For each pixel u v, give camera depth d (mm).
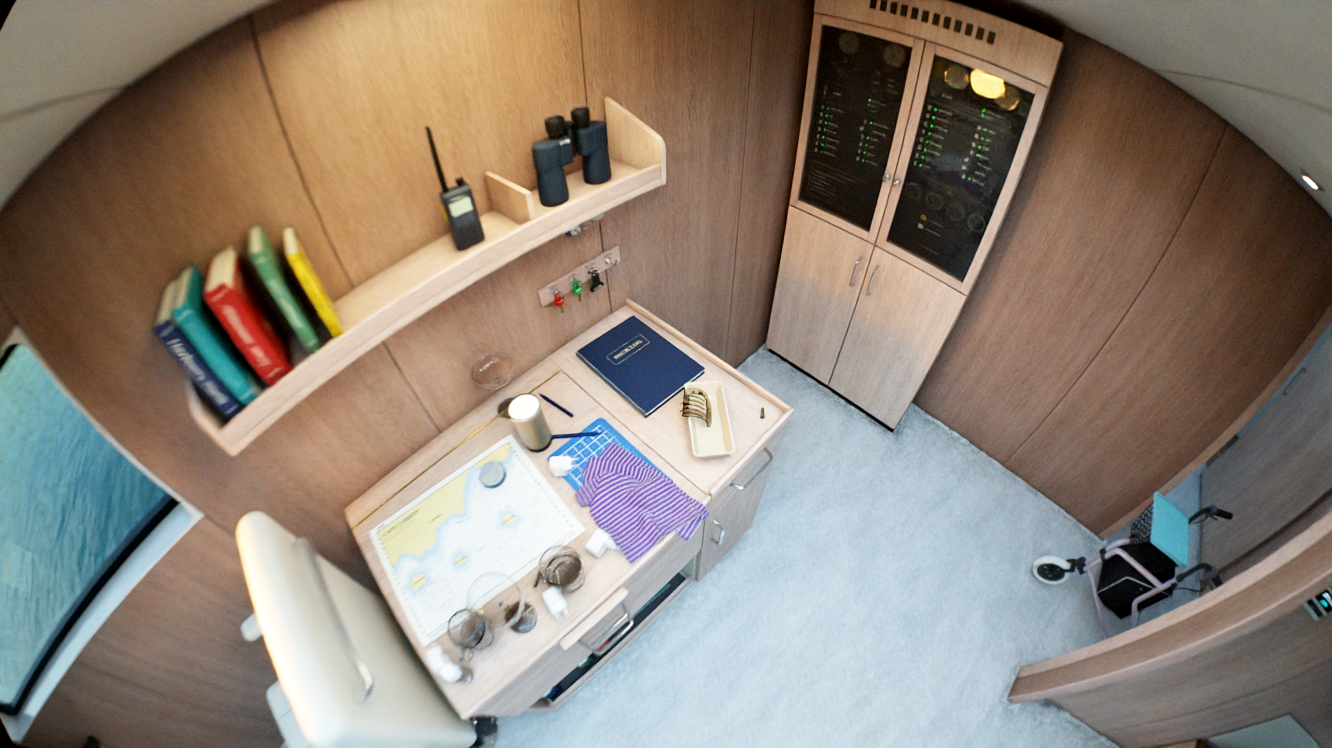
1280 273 569
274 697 688
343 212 637
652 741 1272
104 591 365
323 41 432
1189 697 611
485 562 888
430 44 579
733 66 1165
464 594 835
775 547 1780
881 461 2040
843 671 1429
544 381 1224
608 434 1116
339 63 478
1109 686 911
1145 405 1240
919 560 1709
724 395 1153
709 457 1077
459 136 738
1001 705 1239
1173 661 581
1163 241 936
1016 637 1422
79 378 275
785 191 1801
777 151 1592
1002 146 1078
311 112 490
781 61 1299
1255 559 942
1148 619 1309
